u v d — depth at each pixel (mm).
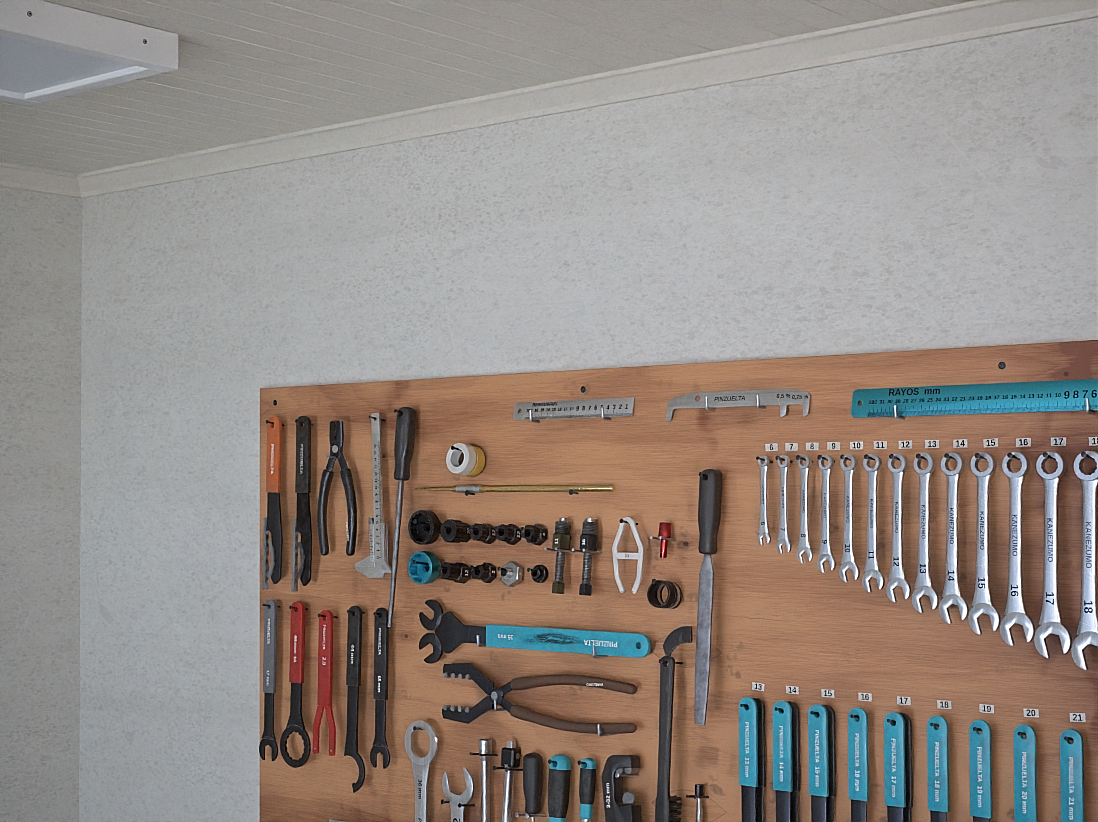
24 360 2905
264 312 2700
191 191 2819
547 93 2321
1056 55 1897
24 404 2903
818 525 2048
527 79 2285
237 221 2746
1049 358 1874
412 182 2506
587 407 2265
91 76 2103
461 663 2372
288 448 2630
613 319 2270
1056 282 1890
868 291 2035
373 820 2496
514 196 2383
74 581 2969
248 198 2731
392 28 2025
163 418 2849
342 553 2551
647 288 2237
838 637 2027
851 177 2053
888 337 2016
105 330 2953
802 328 2090
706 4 1931
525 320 2365
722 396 2134
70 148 2736
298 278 2653
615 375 2243
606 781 2190
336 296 2599
